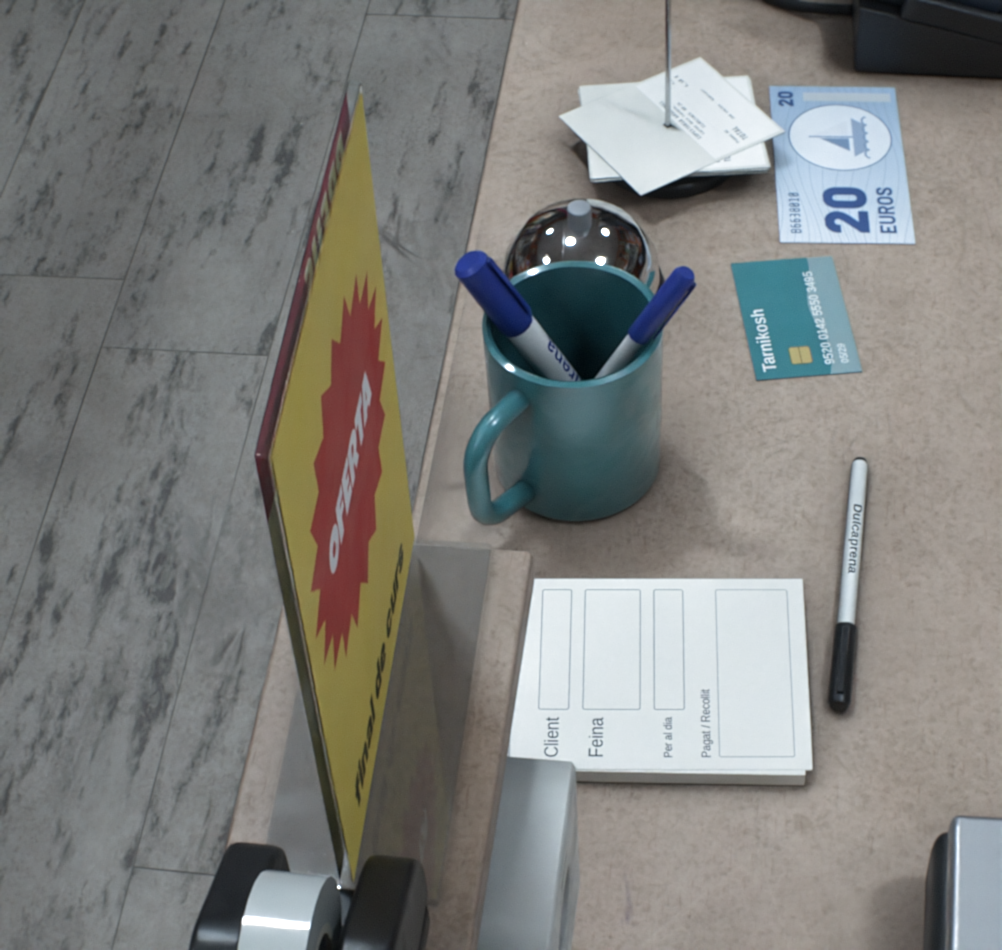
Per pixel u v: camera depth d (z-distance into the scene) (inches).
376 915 25.77
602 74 50.44
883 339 44.77
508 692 30.59
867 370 44.25
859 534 41.26
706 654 39.61
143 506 92.72
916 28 48.86
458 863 28.88
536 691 39.29
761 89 49.88
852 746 38.69
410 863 26.72
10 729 85.91
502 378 39.82
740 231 46.93
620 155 47.48
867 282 45.82
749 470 42.75
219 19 113.46
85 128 108.47
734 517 42.04
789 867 37.23
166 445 94.81
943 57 49.41
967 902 33.84
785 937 36.40
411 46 111.11
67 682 87.21
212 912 25.78
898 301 45.43
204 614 89.00
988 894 33.90
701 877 37.20
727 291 45.82
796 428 43.37
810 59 50.51
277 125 107.72
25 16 114.76
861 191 47.54
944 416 43.39
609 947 36.46
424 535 42.12
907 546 41.40
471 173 104.73
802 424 43.42
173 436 95.11
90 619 89.12
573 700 39.13
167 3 114.64
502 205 47.78
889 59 49.64
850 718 39.06
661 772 38.13
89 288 101.17
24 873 81.77
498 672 30.76
